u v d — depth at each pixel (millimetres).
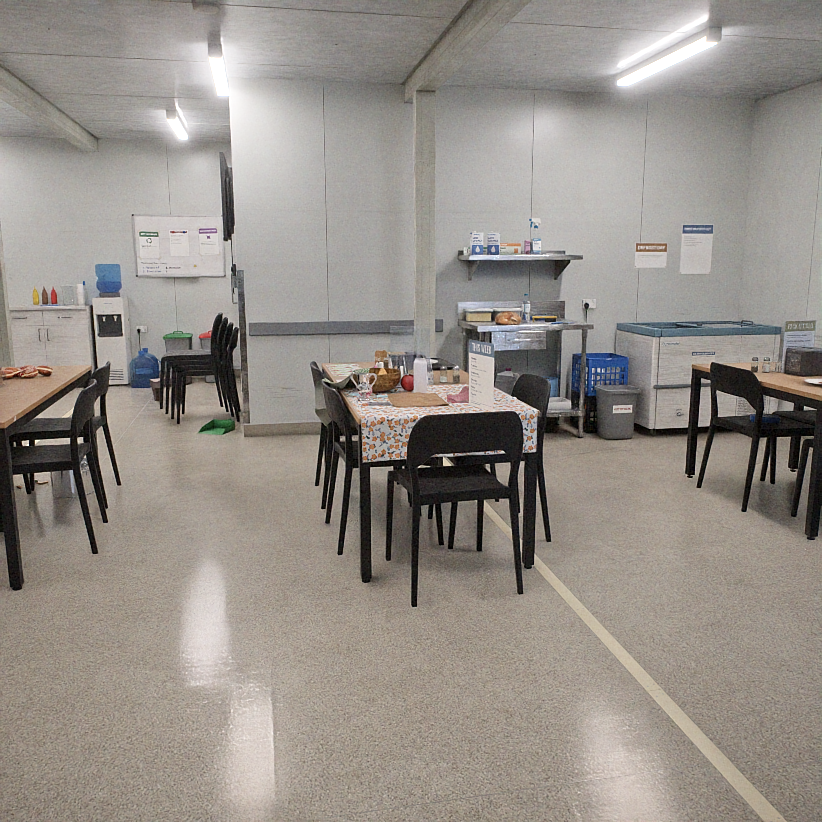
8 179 8412
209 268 8984
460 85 5920
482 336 5764
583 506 4401
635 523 4116
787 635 2888
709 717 2371
